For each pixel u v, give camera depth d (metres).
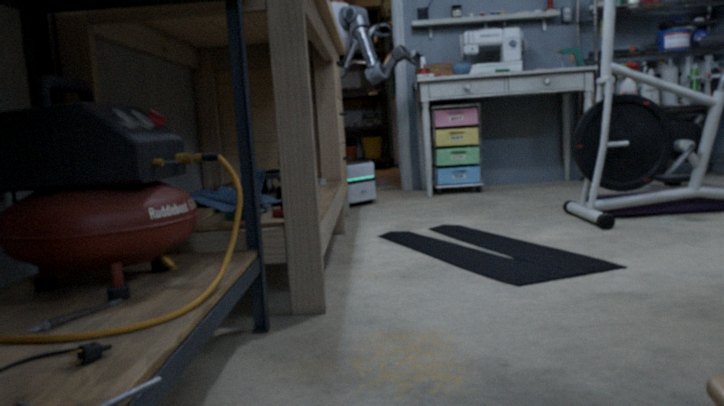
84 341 0.862
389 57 3.755
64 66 1.527
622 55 3.991
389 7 6.974
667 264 1.869
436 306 1.598
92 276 1.287
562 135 4.363
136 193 1.086
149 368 0.748
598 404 1.003
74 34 1.517
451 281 1.838
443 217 3.086
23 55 1.393
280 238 1.572
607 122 2.598
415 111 4.364
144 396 0.715
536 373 1.140
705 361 1.144
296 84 1.521
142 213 1.056
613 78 2.576
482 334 1.367
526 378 1.121
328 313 1.599
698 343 1.233
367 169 3.716
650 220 2.624
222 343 1.421
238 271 1.249
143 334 0.876
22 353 0.828
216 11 1.503
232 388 1.164
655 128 2.651
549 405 1.011
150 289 1.140
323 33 2.161
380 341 1.365
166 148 1.163
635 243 2.193
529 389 1.075
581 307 1.510
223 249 1.579
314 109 2.752
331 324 1.507
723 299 1.499
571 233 2.454
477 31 4.052
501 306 1.561
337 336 1.417
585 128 2.648
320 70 2.691
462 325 1.436
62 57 1.525
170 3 1.407
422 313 1.547
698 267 1.811
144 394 0.715
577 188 3.915
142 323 0.898
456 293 1.706
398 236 2.587
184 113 2.571
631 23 4.255
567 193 3.701
